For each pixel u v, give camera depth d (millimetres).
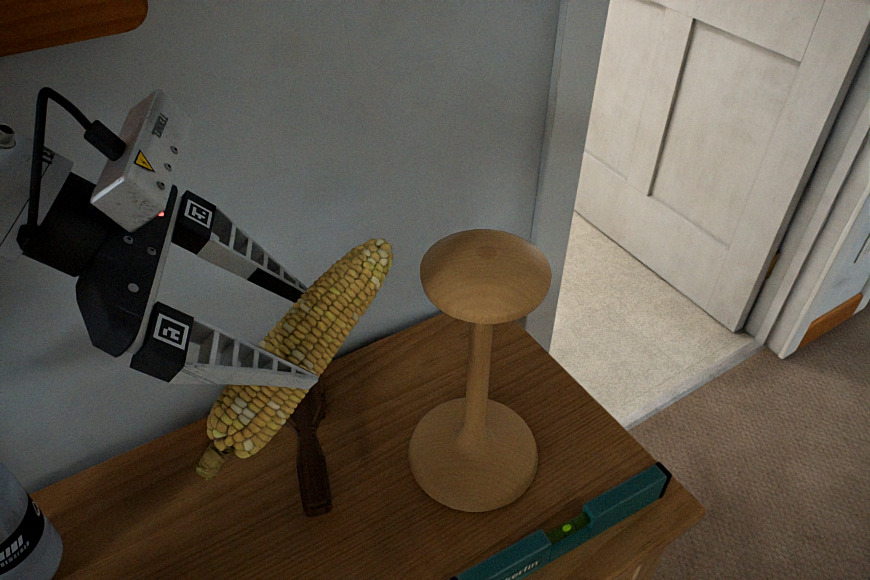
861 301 1945
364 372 794
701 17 1642
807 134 1509
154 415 728
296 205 668
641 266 2148
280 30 555
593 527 620
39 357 610
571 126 803
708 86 1711
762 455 1617
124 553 627
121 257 366
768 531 1470
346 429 733
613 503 620
